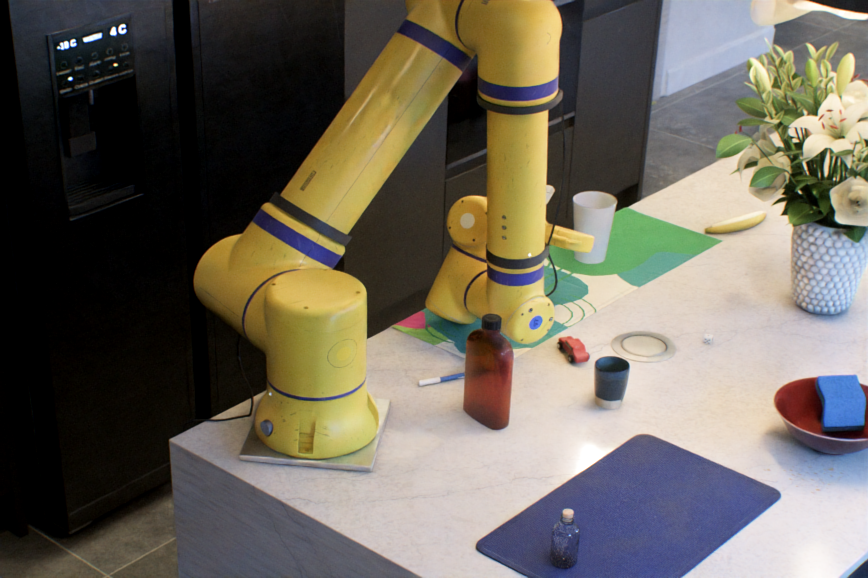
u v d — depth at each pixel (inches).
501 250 107.64
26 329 137.29
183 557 108.21
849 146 109.02
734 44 267.71
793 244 118.56
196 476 103.10
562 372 112.12
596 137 200.01
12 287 136.04
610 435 105.08
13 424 143.93
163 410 150.06
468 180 182.79
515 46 98.39
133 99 133.32
